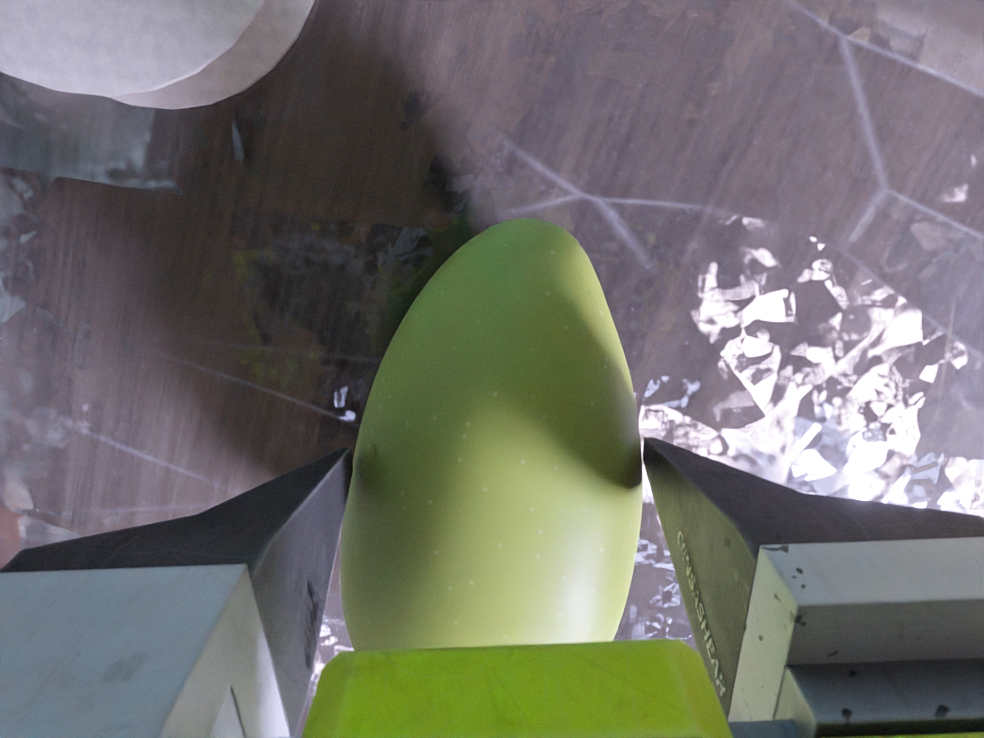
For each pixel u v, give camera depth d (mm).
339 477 134
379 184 162
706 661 106
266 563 90
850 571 78
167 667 68
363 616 143
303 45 151
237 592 80
